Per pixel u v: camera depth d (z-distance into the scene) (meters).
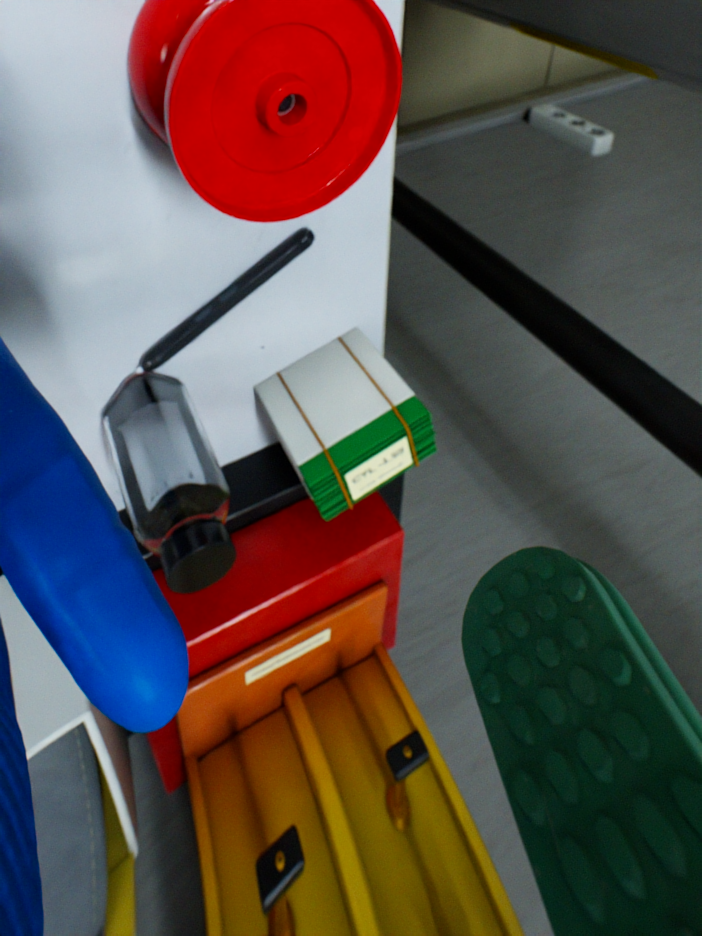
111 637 0.134
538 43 1.541
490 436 0.750
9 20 0.255
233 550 0.299
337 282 0.411
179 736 0.403
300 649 0.414
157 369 0.380
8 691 0.177
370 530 0.417
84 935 0.352
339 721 0.435
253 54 0.246
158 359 0.360
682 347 0.852
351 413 0.389
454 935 0.377
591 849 0.063
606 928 0.061
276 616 0.395
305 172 0.280
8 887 0.090
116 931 0.359
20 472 0.150
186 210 0.334
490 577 0.085
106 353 0.357
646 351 0.850
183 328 0.363
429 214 0.642
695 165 1.263
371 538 0.413
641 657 0.068
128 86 0.288
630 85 1.592
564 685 0.070
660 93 1.572
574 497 0.678
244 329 0.395
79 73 0.276
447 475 0.709
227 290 0.367
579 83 1.632
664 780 0.061
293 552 0.409
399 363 0.854
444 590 0.605
